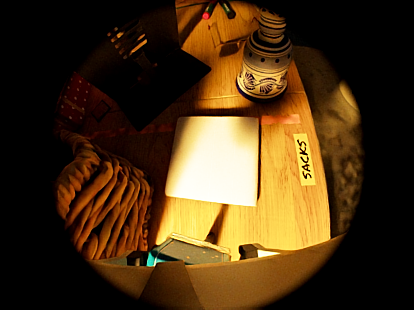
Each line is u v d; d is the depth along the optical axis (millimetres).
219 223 221
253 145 228
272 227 206
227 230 216
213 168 228
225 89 287
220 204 229
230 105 275
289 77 270
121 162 200
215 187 219
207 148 239
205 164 232
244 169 218
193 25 373
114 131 310
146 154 278
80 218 110
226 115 270
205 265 51
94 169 132
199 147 242
